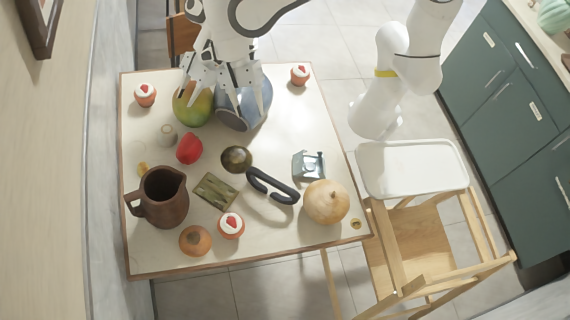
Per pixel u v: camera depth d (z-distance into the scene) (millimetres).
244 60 845
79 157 638
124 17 1574
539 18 1683
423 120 2423
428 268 1278
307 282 1737
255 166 1131
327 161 1192
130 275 900
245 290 1662
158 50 2274
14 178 340
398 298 1044
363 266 1831
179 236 960
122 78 1198
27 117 392
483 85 2071
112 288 759
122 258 954
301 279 1739
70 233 523
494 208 2180
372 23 2855
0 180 304
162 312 1537
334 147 1225
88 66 756
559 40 1693
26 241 350
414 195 1198
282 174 1136
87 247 584
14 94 353
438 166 1281
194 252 936
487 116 2077
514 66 1821
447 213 2091
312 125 1253
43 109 454
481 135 2145
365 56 2625
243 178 1103
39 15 376
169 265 934
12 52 345
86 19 754
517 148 1885
